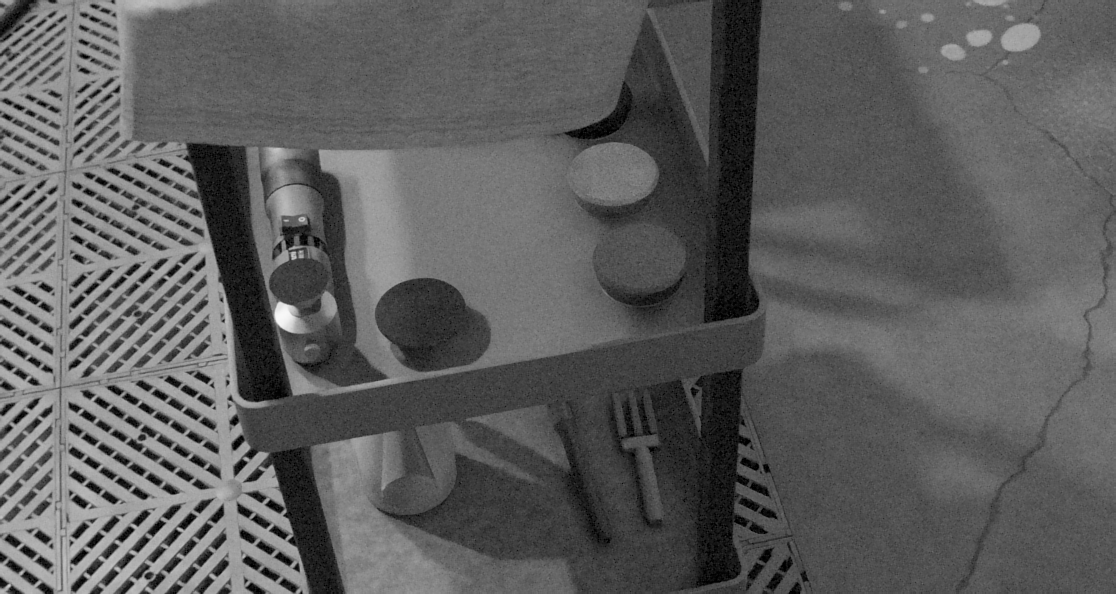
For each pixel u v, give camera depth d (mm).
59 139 2257
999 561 1769
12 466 1902
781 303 2030
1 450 1880
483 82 1048
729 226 1233
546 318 1358
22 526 1806
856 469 1857
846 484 1843
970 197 2155
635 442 1724
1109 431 1888
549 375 1283
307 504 1357
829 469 1858
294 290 1274
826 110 2273
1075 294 2036
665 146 1498
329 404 1250
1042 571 1759
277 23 976
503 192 1459
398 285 1357
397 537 1659
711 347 1303
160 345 2032
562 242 1417
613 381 1306
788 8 2431
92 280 2068
